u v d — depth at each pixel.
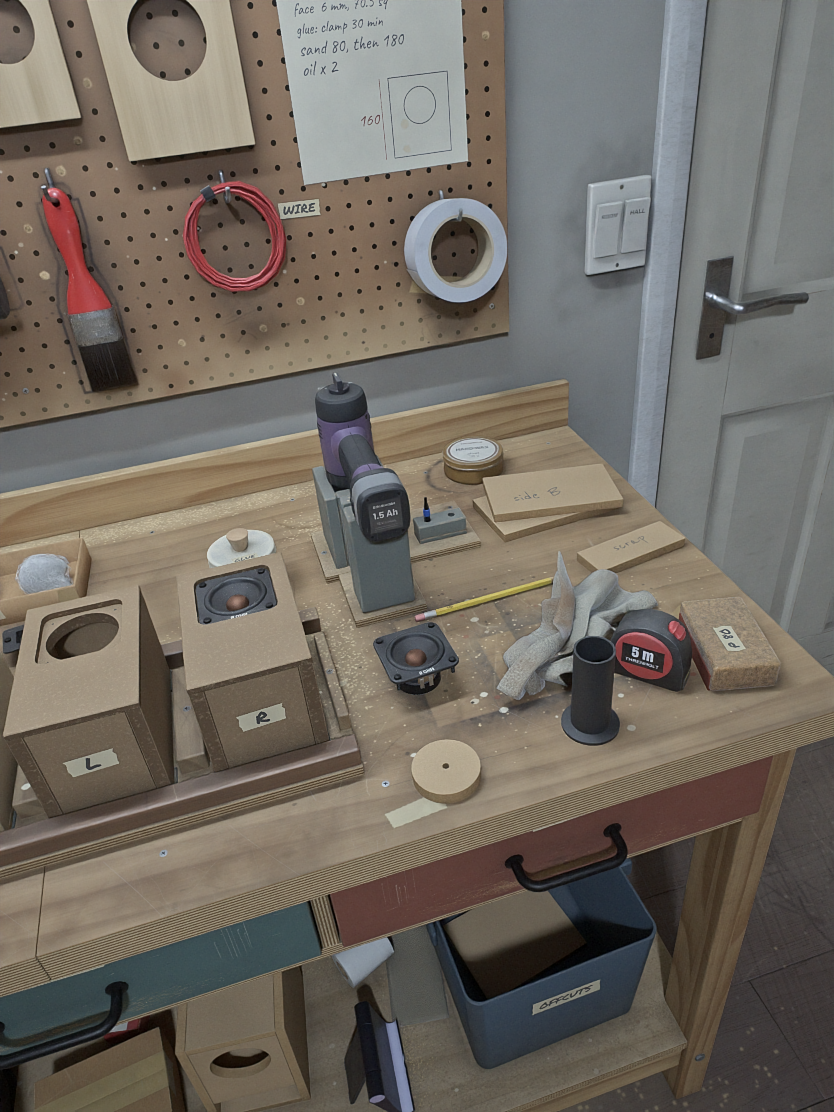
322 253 0.974
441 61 0.898
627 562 0.901
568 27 0.940
